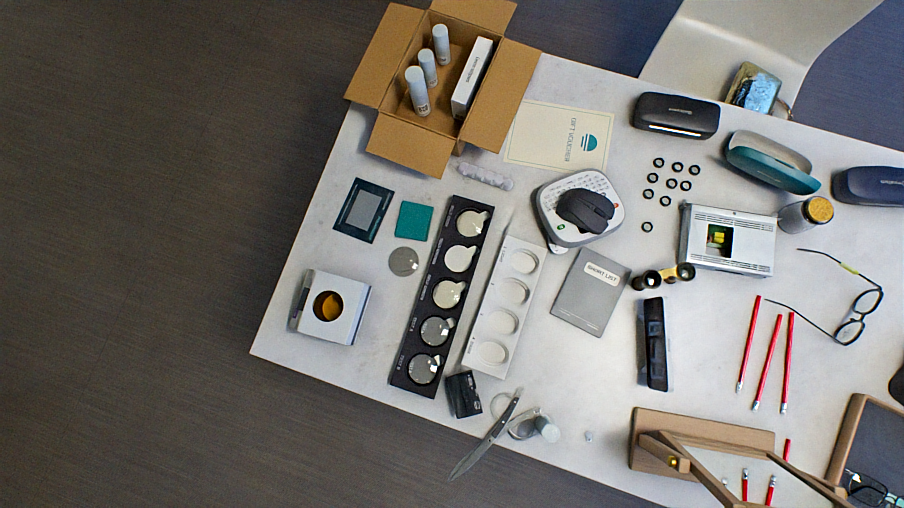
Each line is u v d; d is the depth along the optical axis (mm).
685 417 835
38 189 1809
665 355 788
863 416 832
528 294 895
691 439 781
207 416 1622
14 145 1848
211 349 1665
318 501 1556
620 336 883
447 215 922
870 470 816
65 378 1668
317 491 1562
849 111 1725
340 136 984
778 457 757
